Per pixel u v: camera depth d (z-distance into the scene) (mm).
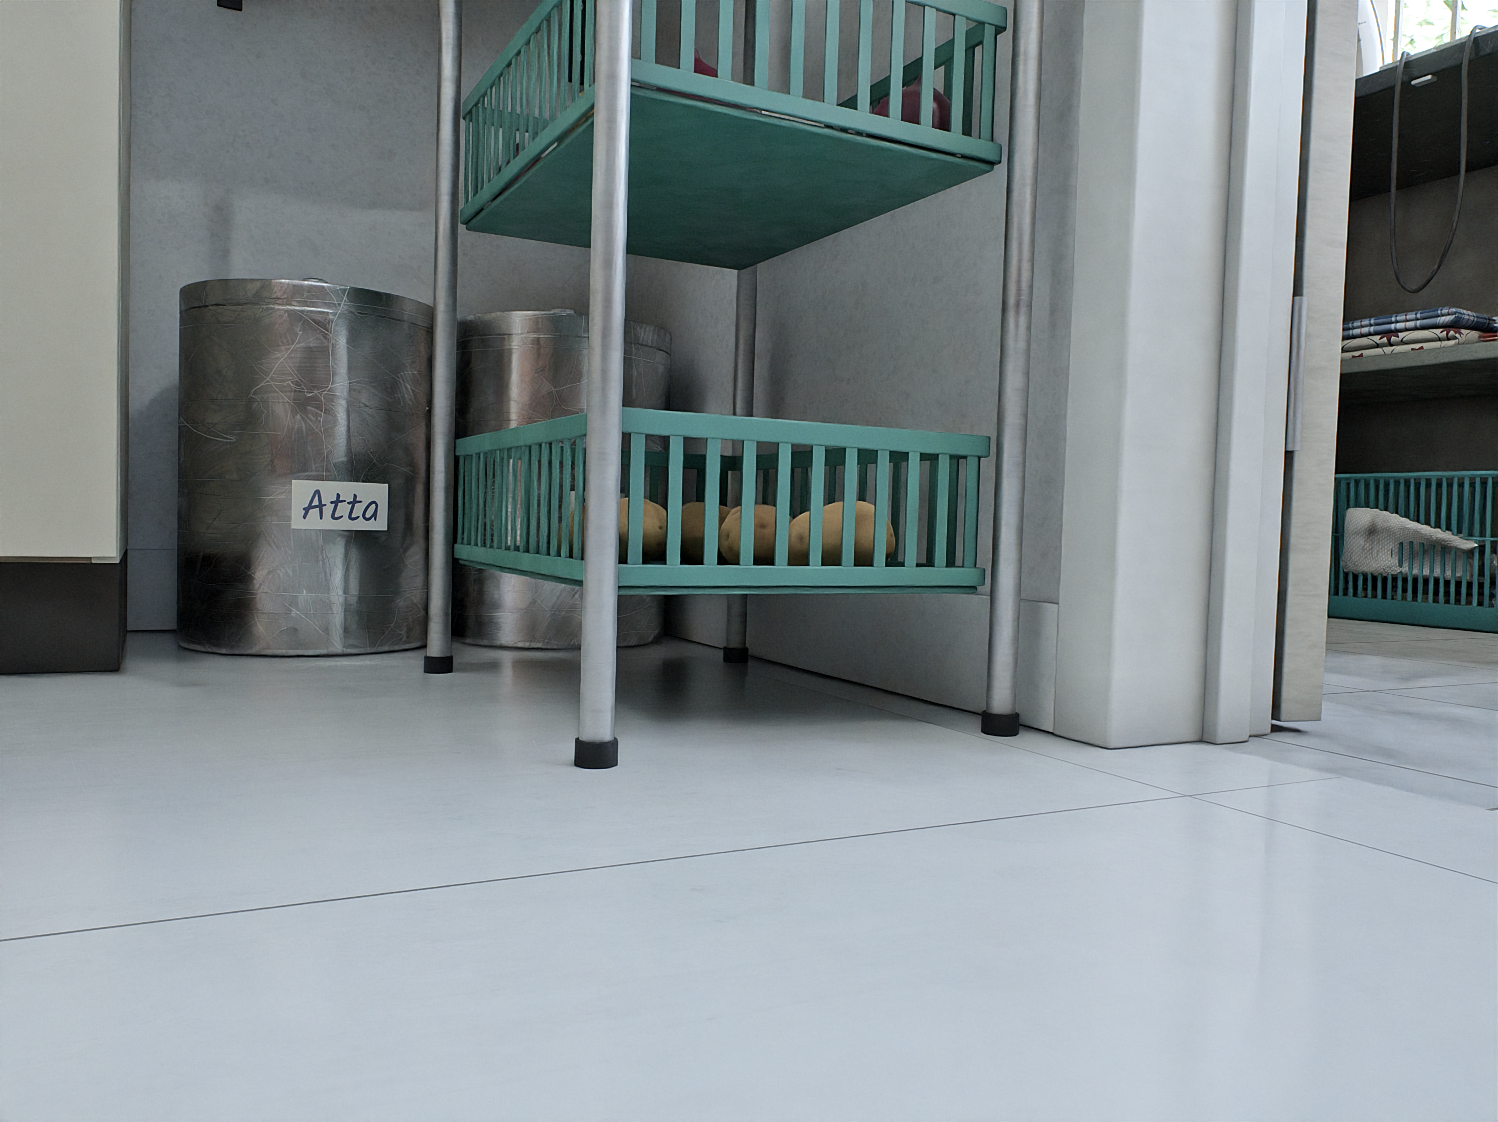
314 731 674
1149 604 698
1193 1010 316
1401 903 415
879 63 936
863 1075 273
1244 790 592
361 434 1020
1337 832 513
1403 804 571
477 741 659
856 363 964
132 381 1163
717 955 346
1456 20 2166
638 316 1397
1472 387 1953
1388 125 1869
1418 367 1747
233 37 1189
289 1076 264
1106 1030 302
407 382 1056
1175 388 699
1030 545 772
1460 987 338
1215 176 705
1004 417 720
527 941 352
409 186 1279
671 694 857
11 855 422
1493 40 1580
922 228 882
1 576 850
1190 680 719
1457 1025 312
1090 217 705
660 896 398
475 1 1303
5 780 534
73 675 862
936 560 715
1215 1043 296
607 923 370
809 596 1007
